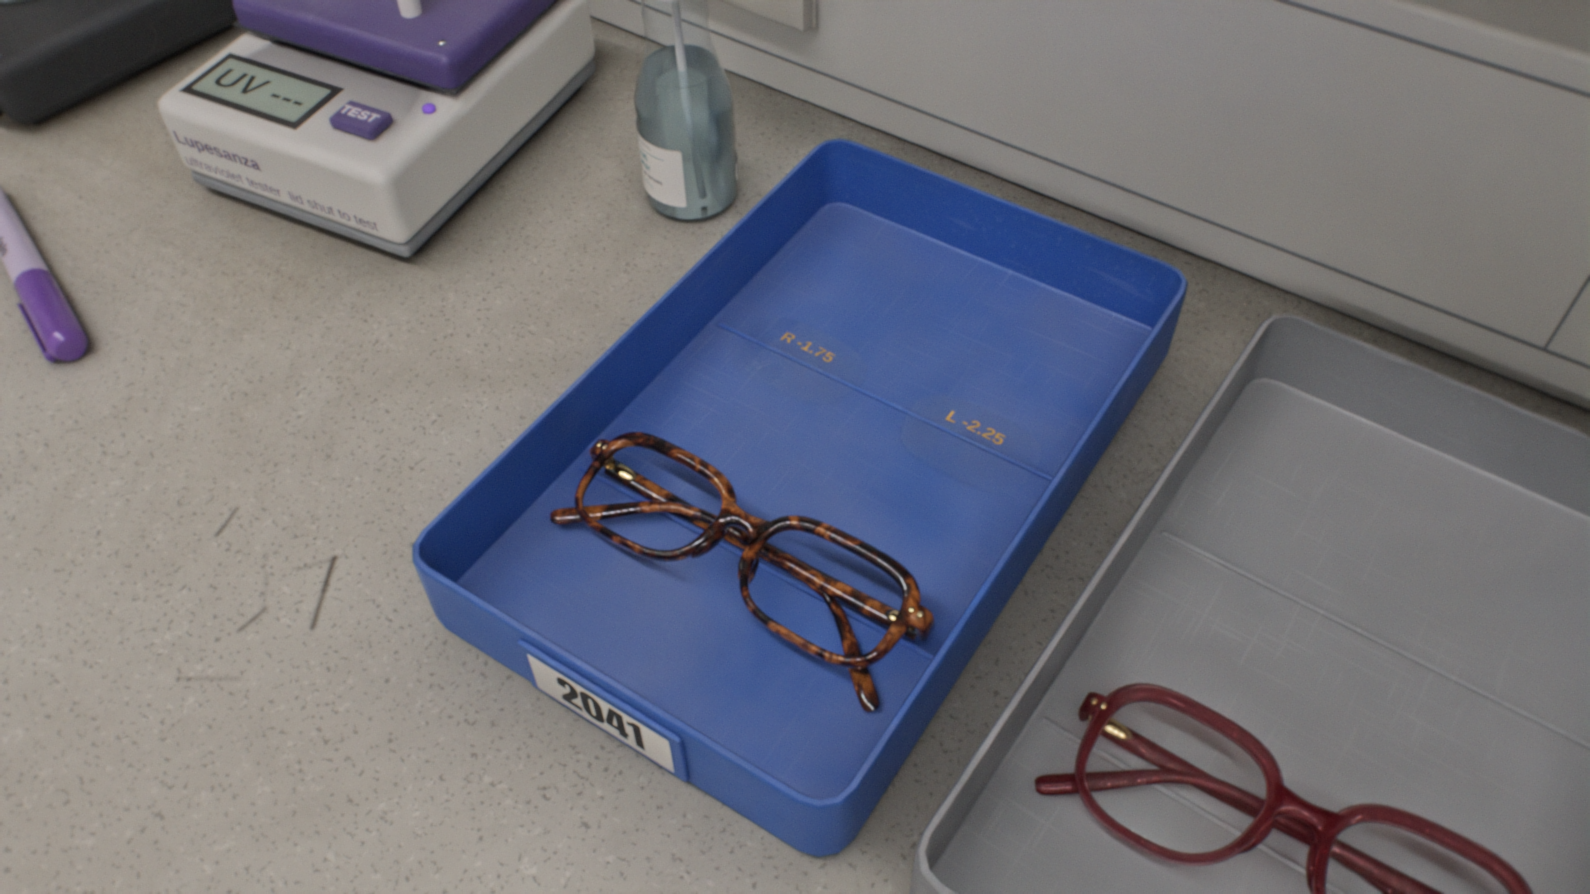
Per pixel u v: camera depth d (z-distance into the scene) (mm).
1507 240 465
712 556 447
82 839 391
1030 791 390
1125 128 527
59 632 438
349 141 525
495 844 388
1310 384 486
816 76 608
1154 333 466
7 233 549
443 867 384
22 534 465
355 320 533
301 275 551
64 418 500
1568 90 419
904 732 378
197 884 382
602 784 400
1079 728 404
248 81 552
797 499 462
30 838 392
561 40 591
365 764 406
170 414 501
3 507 473
